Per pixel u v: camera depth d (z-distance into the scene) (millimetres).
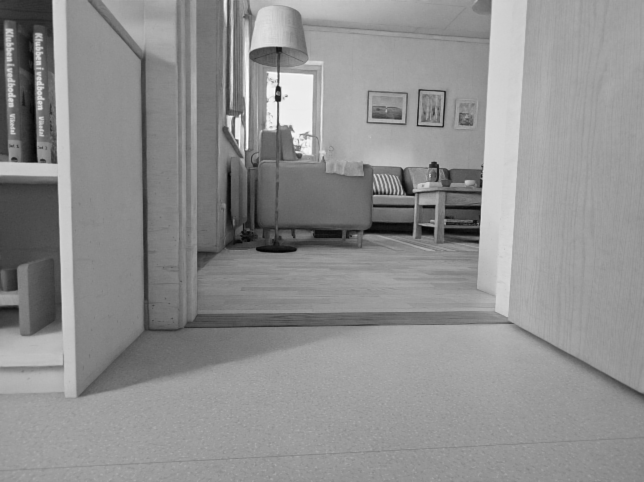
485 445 524
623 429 571
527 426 573
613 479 463
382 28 5221
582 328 798
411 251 2880
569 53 851
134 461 476
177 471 460
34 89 687
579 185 814
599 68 765
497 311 1199
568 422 586
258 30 2513
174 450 499
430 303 1306
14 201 901
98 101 691
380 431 552
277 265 2063
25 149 664
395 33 5305
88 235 659
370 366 777
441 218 3506
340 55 5258
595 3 778
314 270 1928
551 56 913
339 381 707
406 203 4575
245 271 1855
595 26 777
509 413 609
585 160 798
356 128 5360
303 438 531
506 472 471
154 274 958
